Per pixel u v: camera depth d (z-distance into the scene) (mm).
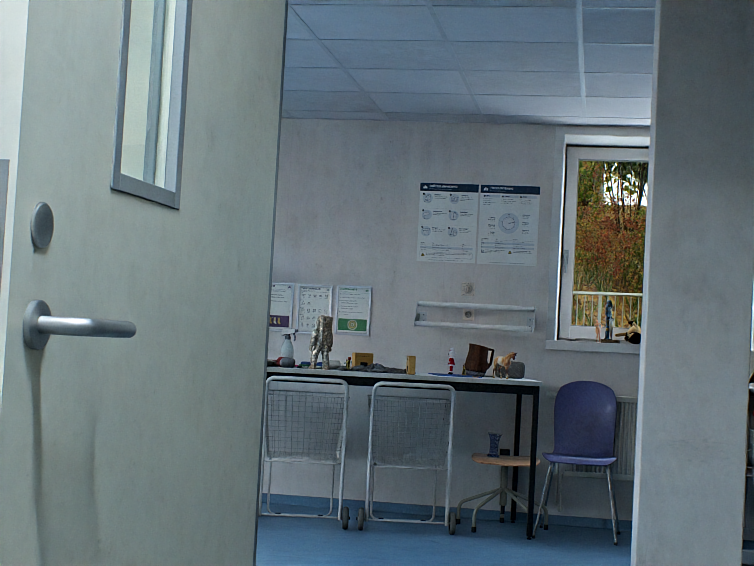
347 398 7014
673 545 4228
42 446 1380
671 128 4302
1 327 1292
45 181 1360
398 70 6504
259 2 2063
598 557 6526
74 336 1446
